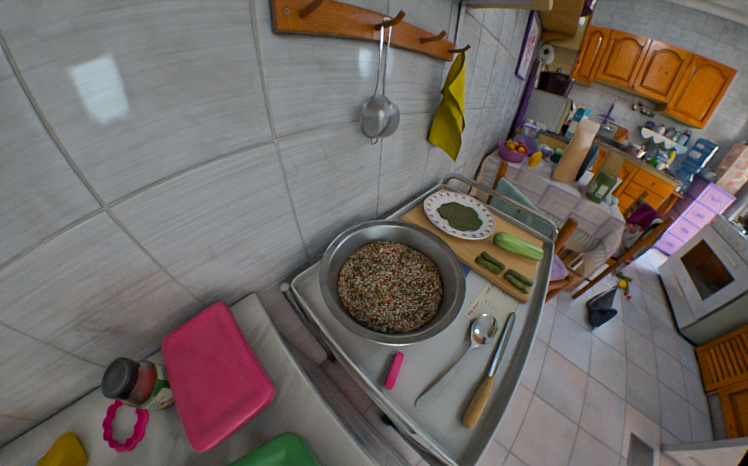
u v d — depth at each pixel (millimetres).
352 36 191
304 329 522
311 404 191
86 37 51
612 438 388
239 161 199
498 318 298
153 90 106
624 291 1001
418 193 593
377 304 275
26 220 58
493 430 161
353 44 211
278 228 290
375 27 199
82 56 55
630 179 1356
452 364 247
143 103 105
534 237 437
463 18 304
